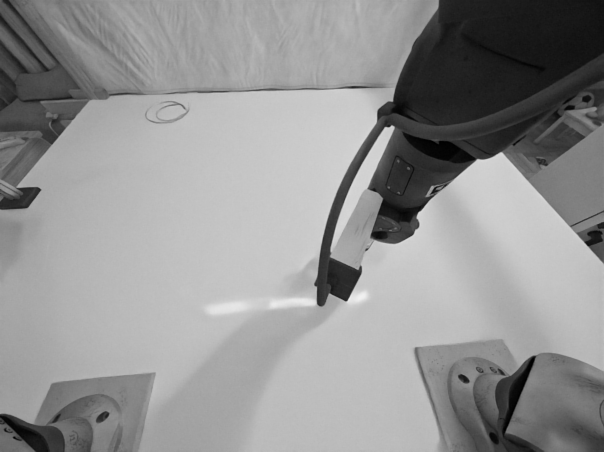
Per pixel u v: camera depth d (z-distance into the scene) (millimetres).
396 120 125
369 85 805
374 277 404
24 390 308
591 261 427
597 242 996
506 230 465
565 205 1150
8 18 1150
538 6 72
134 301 376
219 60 697
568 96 68
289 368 325
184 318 362
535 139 1878
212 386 312
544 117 89
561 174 1236
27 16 554
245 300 379
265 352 336
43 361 327
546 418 196
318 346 342
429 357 324
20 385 311
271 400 305
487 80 93
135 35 625
